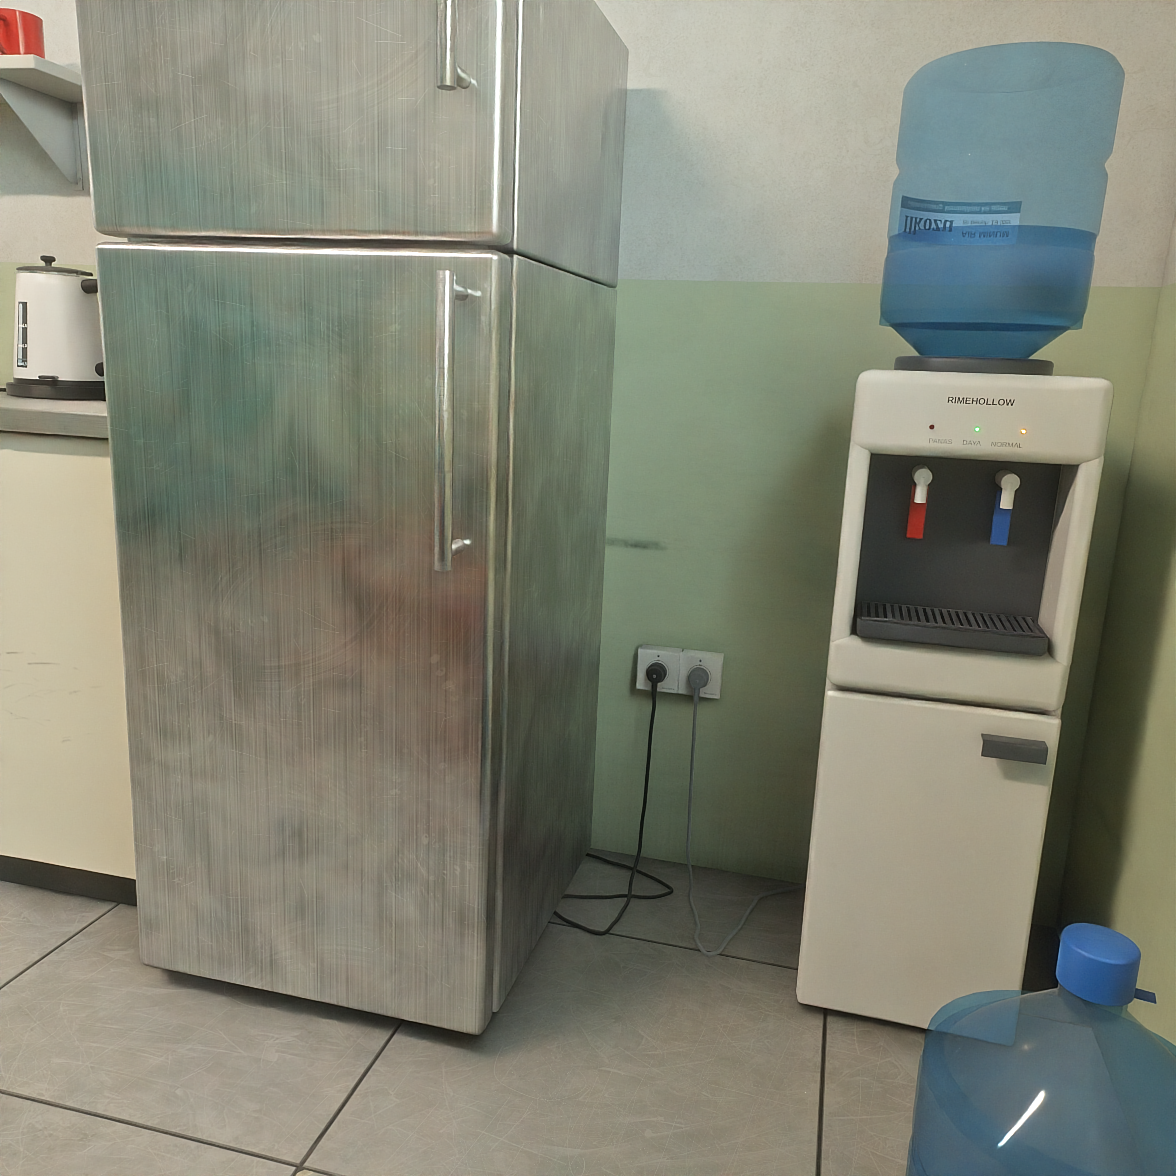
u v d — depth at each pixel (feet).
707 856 6.391
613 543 6.126
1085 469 4.168
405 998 4.575
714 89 5.455
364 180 3.837
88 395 5.780
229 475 4.256
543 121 4.105
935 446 4.287
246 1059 4.527
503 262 3.812
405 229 3.835
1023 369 4.363
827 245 5.466
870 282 5.447
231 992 4.987
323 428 4.096
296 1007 4.891
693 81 5.474
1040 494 4.544
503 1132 4.163
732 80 5.423
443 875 4.388
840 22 5.234
